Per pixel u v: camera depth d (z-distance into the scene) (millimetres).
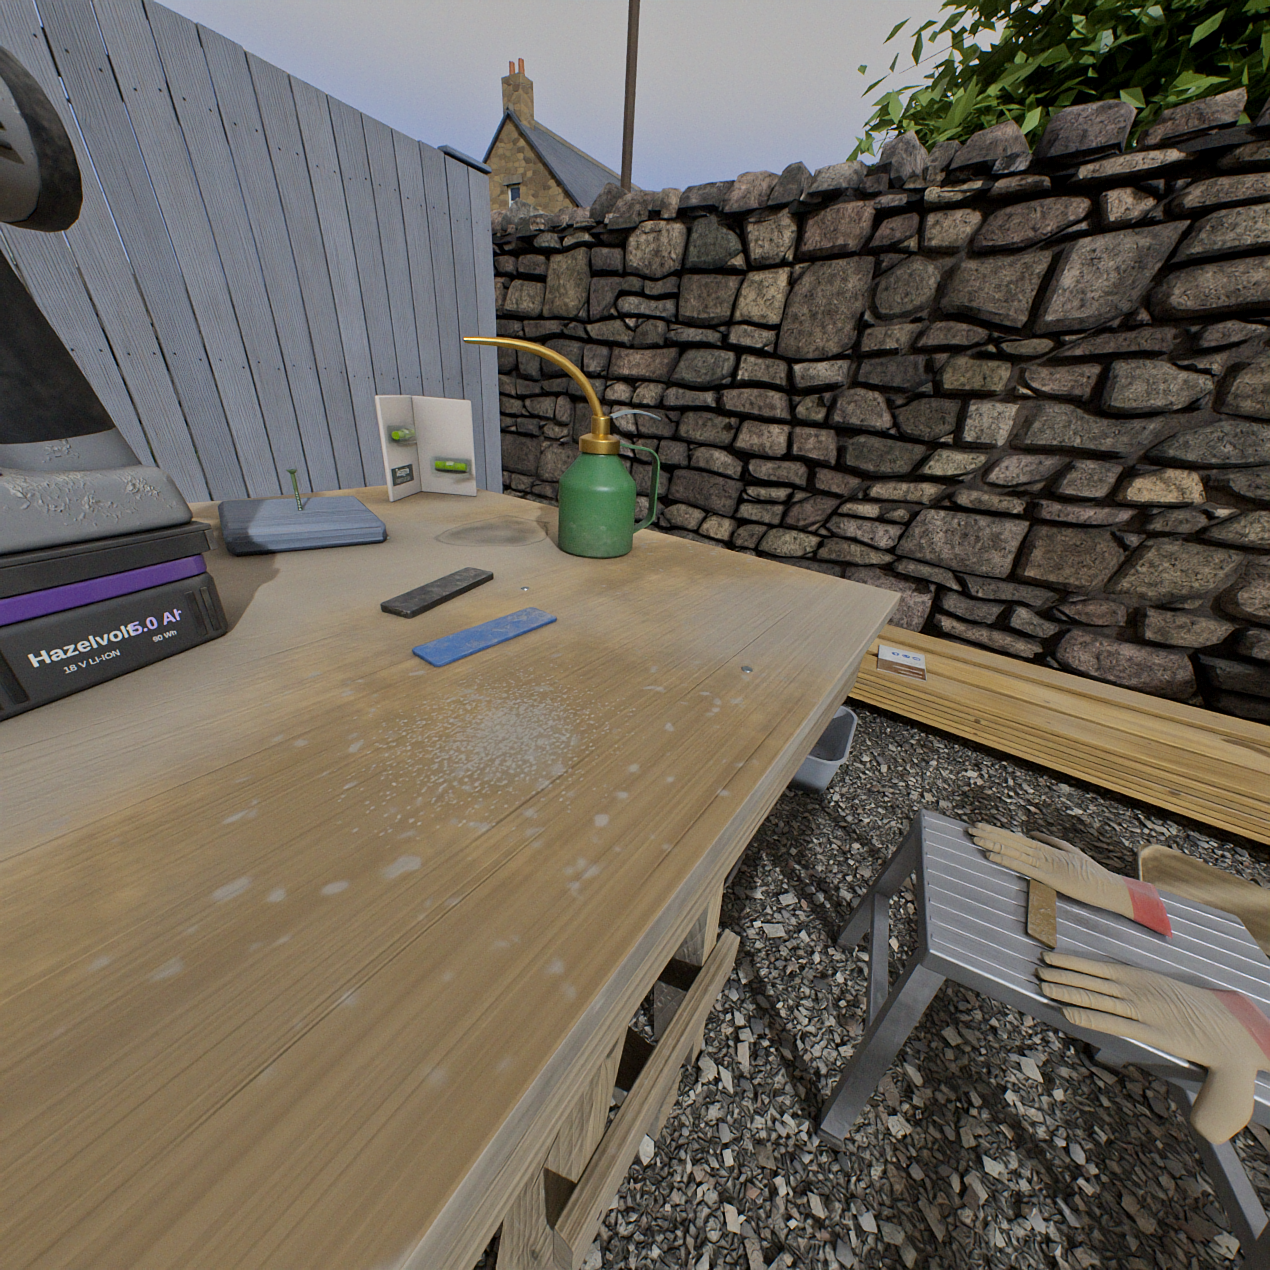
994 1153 771
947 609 2119
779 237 1995
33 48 1530
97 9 1594
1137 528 1737
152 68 1697
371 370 2436
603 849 194
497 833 197
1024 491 1843
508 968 152
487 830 198
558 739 251
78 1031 134
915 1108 801
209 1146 116
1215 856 1333
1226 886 1143
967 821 1359
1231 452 1563
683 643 357
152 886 168
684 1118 763
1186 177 1491
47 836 183
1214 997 571
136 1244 105
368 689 277
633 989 211
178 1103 122
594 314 2566
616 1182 481
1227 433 1552
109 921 158
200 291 1903
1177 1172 776
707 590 457
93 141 1646
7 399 231
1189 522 1641
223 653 298
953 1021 918
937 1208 711
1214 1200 760
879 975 774
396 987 145
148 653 277
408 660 307
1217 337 1505
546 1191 479
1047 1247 698
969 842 752
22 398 235
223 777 212
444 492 730
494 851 189
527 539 556
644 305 2393
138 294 1792
